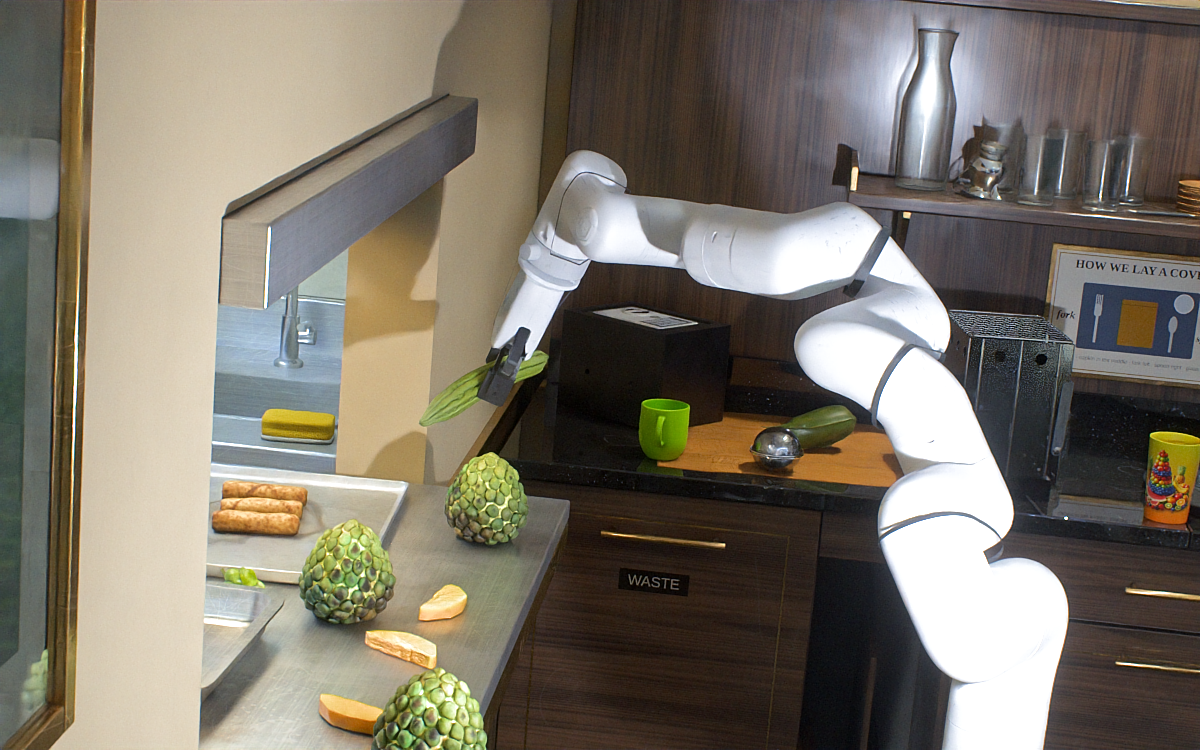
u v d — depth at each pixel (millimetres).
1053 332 3500
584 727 3587
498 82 3336
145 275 1639
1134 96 3798
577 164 2462
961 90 3826
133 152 1579
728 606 3517
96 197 1507
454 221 3056
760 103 3867
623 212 2406
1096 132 3818
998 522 2111
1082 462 3751
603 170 2468
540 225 2502
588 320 3775
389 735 2011
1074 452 3814
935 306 2232
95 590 1597
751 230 2251
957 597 2046
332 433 3478
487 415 3602
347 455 3025
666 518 3496
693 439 3684
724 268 2277
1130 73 3790
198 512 1860
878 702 4082
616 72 3882
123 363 1607
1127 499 3542
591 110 3901
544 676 3575
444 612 2490
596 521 3509
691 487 3458
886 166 3868
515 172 3634
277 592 2537
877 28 3818
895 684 4071
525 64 3619
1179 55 3775
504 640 2444
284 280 1907
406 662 2353
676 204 2471
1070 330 3887
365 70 2353
